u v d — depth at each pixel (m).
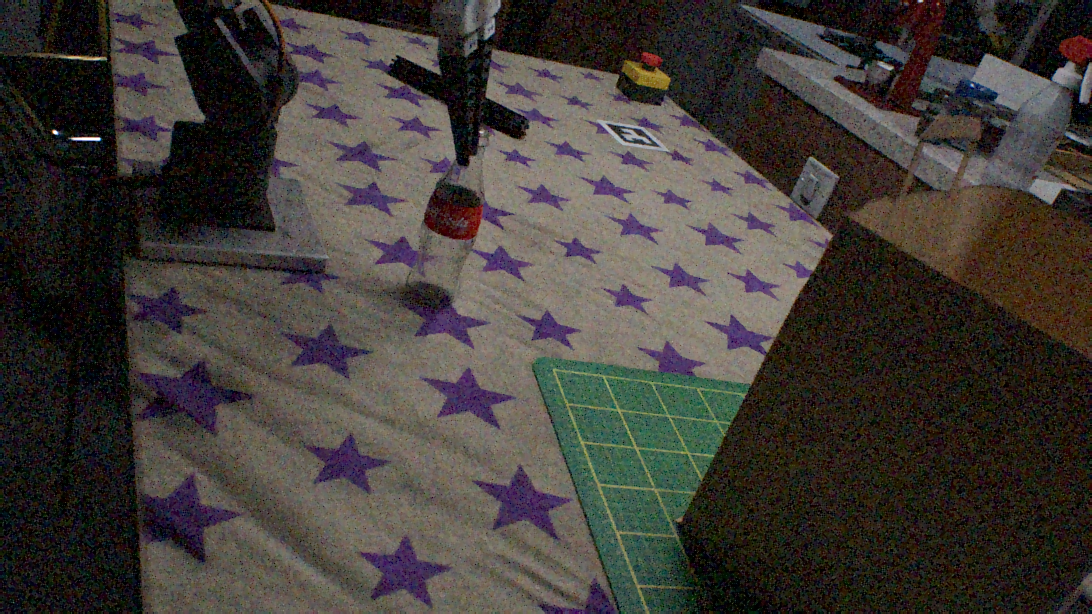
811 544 0.626
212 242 0.818
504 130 1.350
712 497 0.681
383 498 0.639
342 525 0.606
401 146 1.186
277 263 0.842
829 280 0.590
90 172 1.700
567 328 0.920
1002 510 0.532
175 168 0.818
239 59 0.770
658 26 3.520
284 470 0.632
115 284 1.678
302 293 0.825
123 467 1.609
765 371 0.633
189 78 0.785
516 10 3.261
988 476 0.534
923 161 1.485
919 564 0.572
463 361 0.813
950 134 0.676
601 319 0.958
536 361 0.845
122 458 1.626
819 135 1.695
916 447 0.559
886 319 0.565
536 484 0.702
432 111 1.334
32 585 1.364
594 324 0.944
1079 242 0.778
